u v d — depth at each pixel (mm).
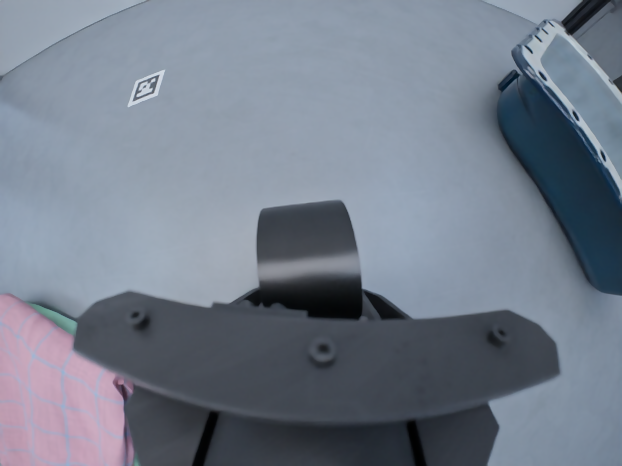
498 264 143
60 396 78
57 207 141
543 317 136
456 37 184
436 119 160
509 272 142
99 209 142
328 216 85
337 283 75
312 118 156
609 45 291
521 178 155
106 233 139
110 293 132
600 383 122
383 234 144
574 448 109
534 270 142
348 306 77
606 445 105
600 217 98
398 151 153
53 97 165
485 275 141
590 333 132
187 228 142
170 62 167
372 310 76
